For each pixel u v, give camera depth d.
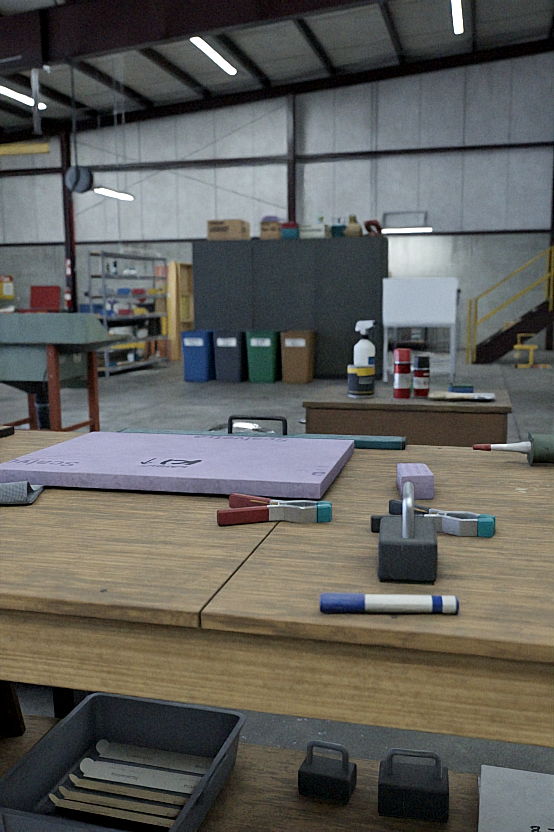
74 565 0.940
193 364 11.241
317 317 11.322
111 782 1.527
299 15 11.146
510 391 9.876
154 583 0.879
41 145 12.403
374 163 17.297
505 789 1.443
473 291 17.019
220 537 1.044
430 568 0.862
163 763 1.584
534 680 0.740
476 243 16.856
